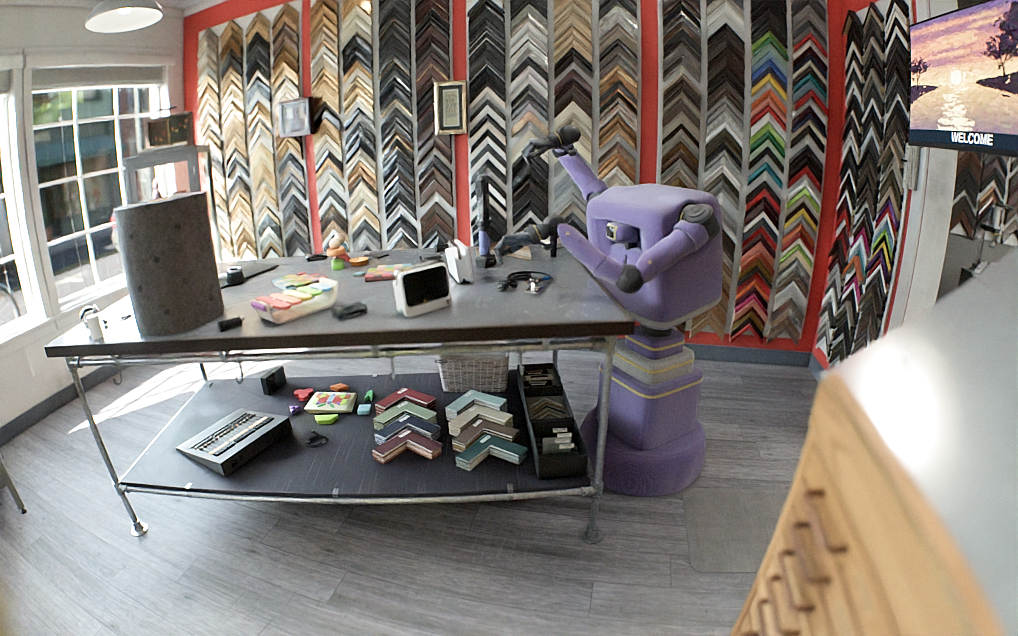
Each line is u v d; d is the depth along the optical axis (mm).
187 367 3036
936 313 610
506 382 2229
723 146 2585
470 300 1515
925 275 1690
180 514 1704
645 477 1873
